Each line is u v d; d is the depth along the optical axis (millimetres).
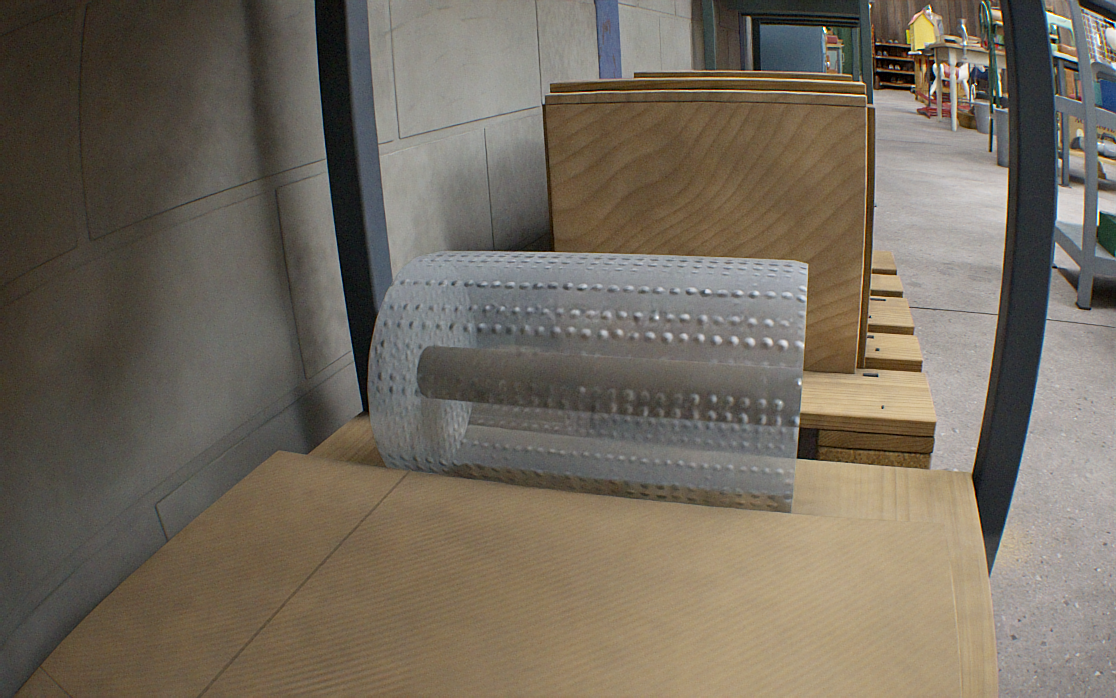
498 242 1255
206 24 592
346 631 378
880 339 1071
